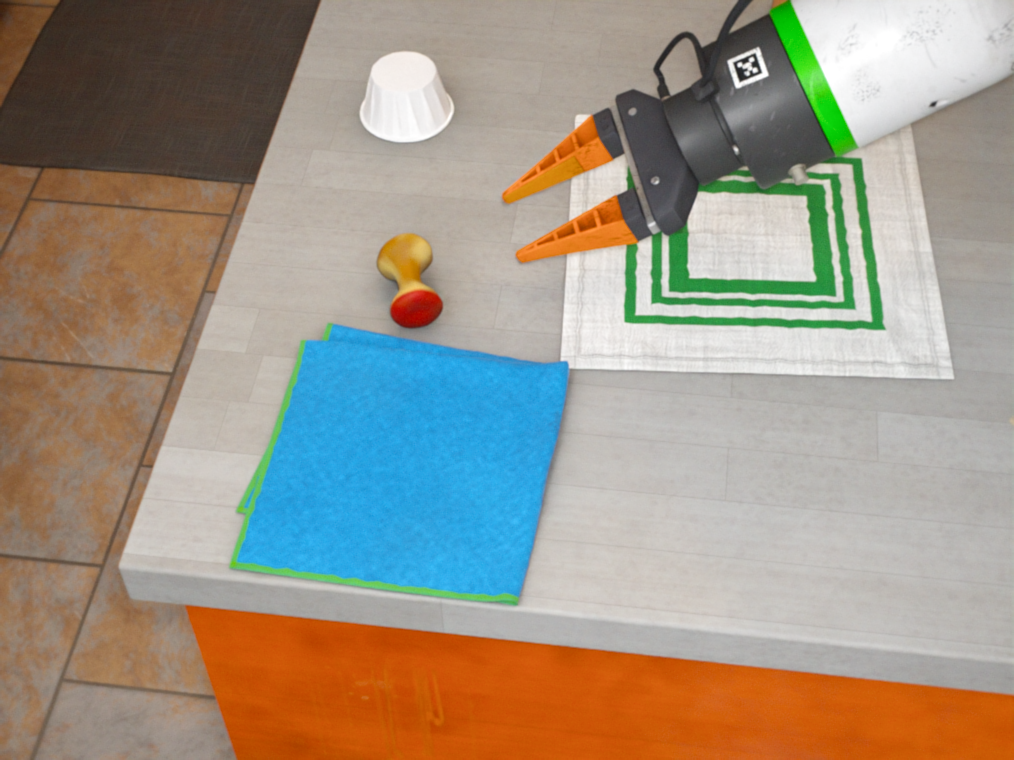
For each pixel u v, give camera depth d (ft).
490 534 3.063
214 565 3.044
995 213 3.658
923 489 3.134
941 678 2.949
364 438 3.227
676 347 3.391
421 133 3.862
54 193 8.223
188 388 3.345
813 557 3.031
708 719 3.260
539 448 3.180
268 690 3.428
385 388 3.316
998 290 3.494
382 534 3.067
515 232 3.645
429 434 3.231
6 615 6.506
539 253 3.309
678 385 3.327
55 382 7.351
